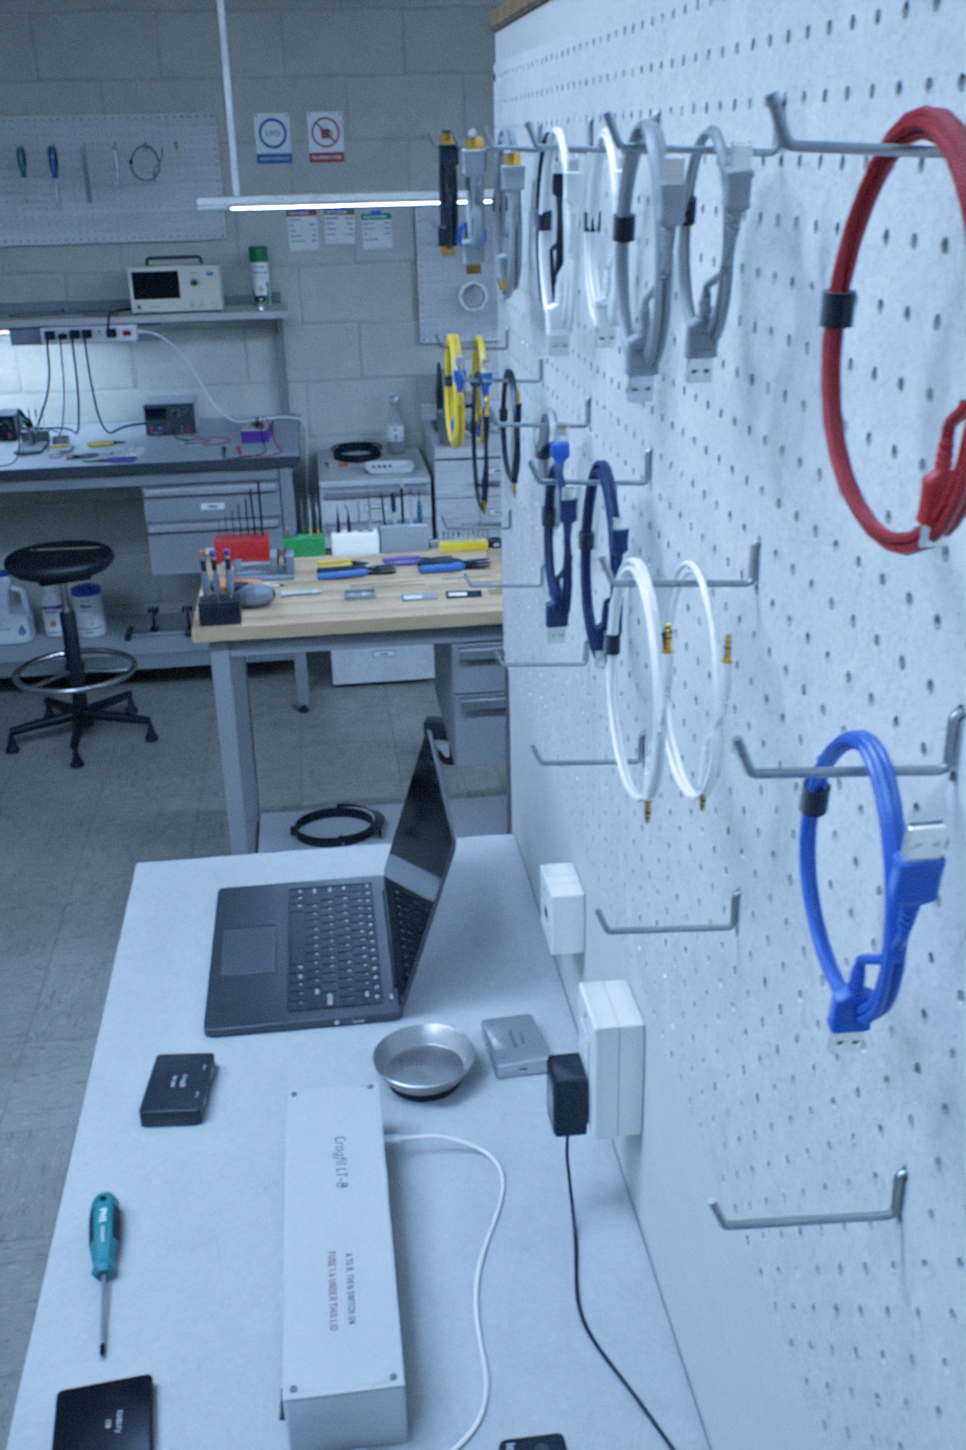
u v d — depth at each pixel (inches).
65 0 175.86
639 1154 48.08
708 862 32.66
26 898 141.90
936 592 19.44
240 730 139.14
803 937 26.17
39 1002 124.45
